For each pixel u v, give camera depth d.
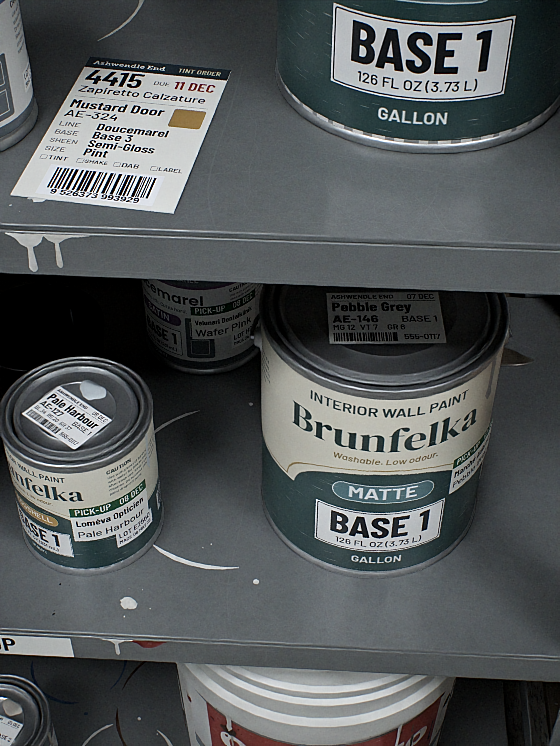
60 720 1.294
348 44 0.602
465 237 0.580
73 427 0.815
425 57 0.592
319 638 0.835
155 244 0.590
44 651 0.855
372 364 0.758
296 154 0.631
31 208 0.596
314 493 0.826
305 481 0.824
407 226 0.586
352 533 0.838
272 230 0.583
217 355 1.011
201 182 0.612
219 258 0.594
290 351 0.768
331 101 0.632
